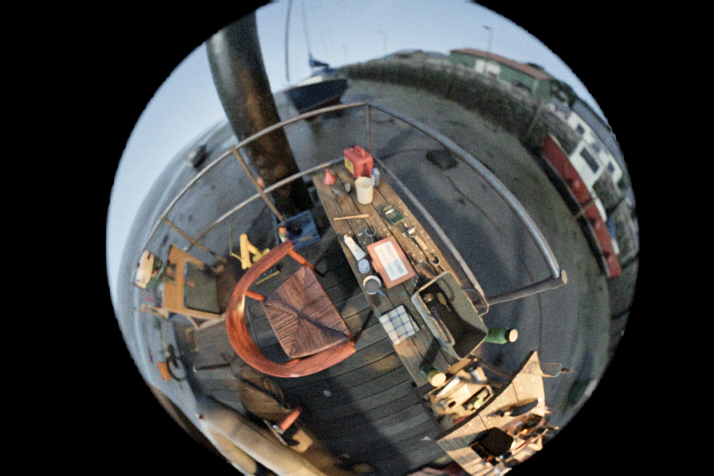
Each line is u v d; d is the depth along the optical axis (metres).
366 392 0.869
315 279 0.858
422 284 0.780
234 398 0.593
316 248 1.441
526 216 0.335
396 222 0.915
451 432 0.214
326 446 0.489
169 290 0.443
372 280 0.788
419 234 0.914
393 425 0.682
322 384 0.887
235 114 0.499
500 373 0.523
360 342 1.078
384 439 0.583
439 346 0.631
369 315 1.179
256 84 0.414
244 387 0.721
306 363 0.460
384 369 0.971
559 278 0.236
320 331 0.741
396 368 0.982
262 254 1.357
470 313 0.588
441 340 0.570
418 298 0.592
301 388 0.845
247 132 0.675
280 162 1.079
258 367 0.399
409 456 0.403
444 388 0.659
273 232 1.524
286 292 0.823
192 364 0.596
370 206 1.006
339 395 0.845
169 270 0.502
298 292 0.839
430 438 0.540
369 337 1.097
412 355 0.617
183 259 0.731
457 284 0.615
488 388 0.583
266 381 0.822
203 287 0.958
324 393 0.844
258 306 1.163
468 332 0.629
